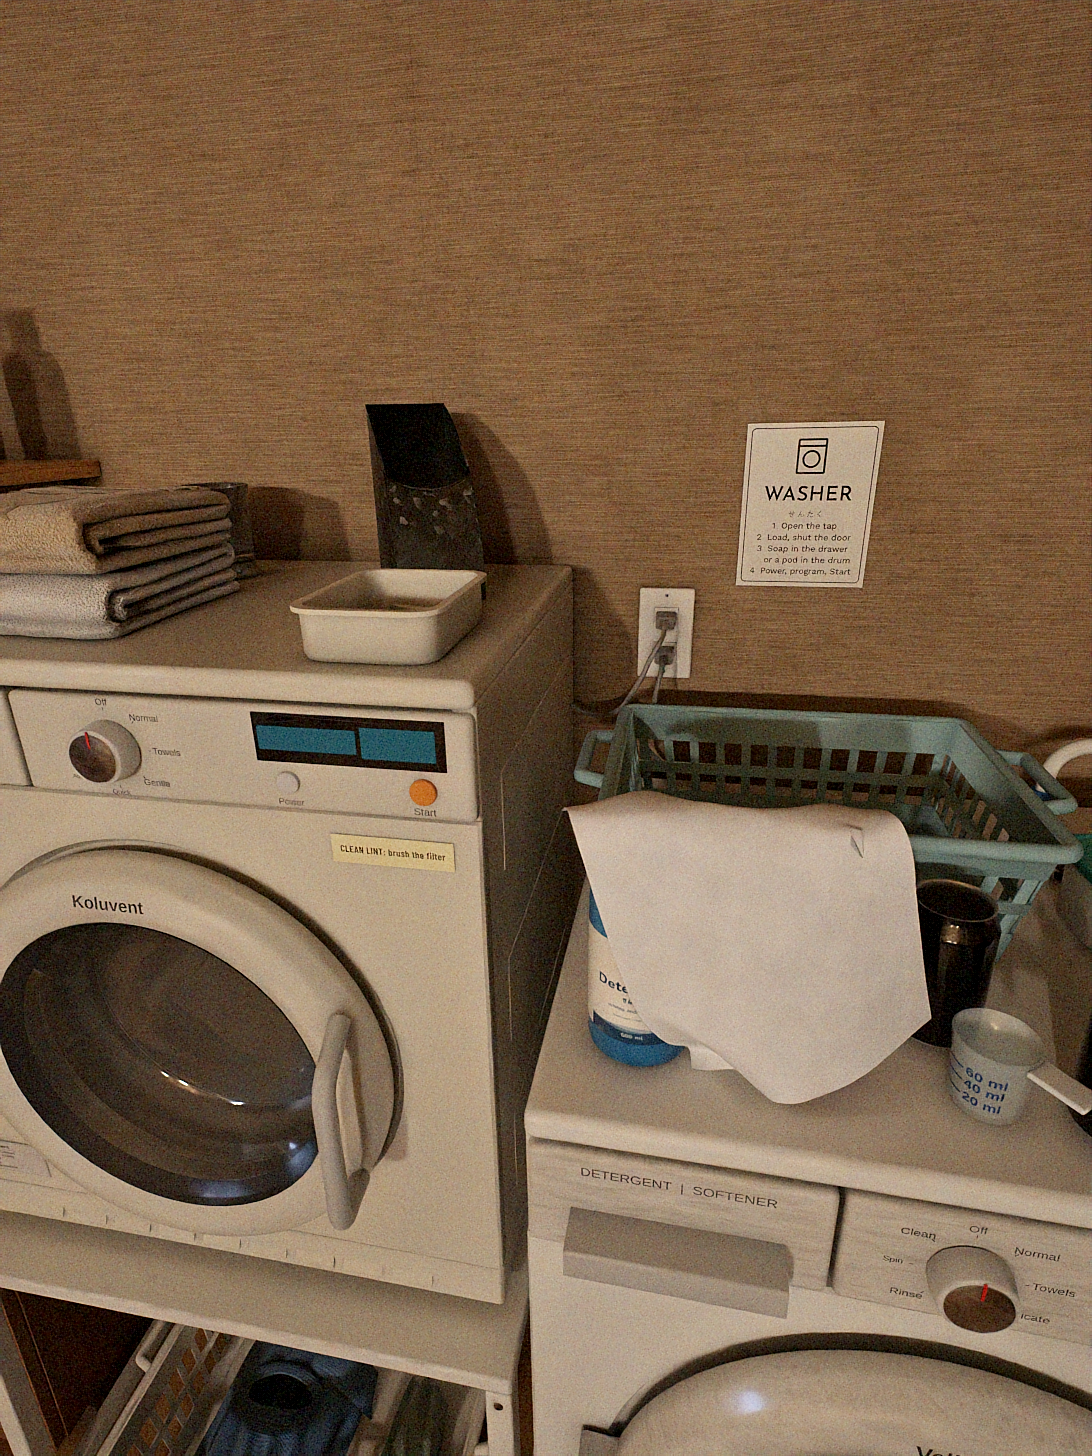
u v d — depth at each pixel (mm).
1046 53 766
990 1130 541
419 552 797
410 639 601
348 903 672
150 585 737
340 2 860
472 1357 797
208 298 998
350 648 613
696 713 917
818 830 513
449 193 904
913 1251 529
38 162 980
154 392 1056
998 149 797
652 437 954
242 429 1050
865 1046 551
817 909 518
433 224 919
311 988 661
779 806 922
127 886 658
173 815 675
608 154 861
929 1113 554
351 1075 682
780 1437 562
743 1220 550
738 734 913
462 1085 722
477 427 990
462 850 630
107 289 1019
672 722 924
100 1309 1194
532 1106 565
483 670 610
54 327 1051
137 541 719
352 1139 708
